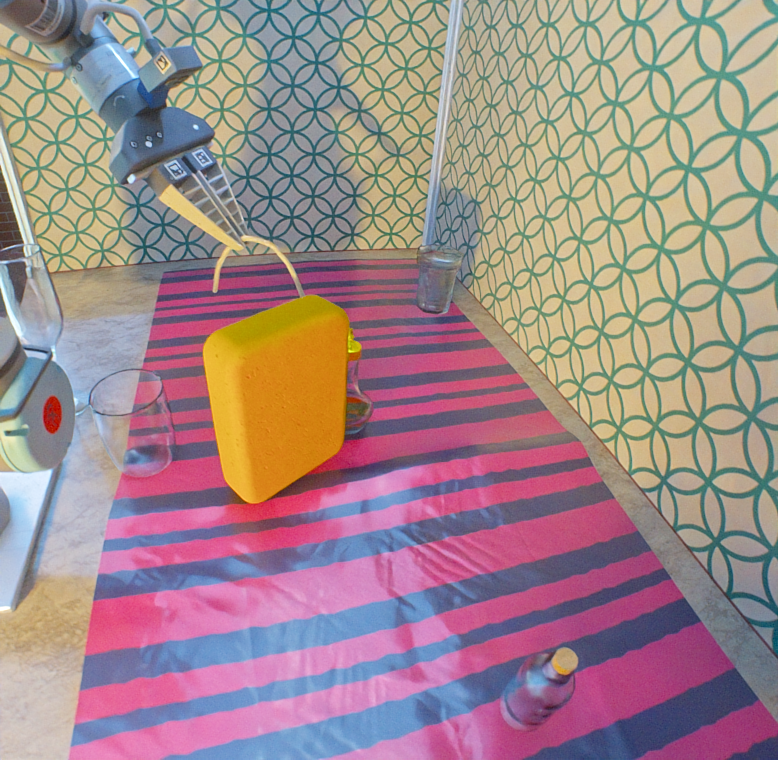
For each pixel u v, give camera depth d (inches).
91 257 35.20
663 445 19.56
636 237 19.82
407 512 19.16
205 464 20.37
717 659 14.45
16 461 11.77
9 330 11.77
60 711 11.80
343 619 15.28
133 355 26.55
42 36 13.37
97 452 20.21
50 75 27.18
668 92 16.69
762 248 14.15
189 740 11.66
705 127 15.45
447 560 17.53
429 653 14.51
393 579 16.72
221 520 18.05
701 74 15.17
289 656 14.04
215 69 30.15
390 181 38.97
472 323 32.71
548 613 15.86
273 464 18.13
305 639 14.57
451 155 36.83
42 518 16.98
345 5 29.89
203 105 31.37
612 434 22.82
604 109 20.27
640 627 15.45
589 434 24.19
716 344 16.47
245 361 14.77
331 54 31.72
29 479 18.01
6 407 11.32
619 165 20.06
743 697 13.45
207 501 18.61
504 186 29.97
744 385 15.43
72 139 29.85
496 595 16.42
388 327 31.25
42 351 13.23
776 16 12.58
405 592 16.32
